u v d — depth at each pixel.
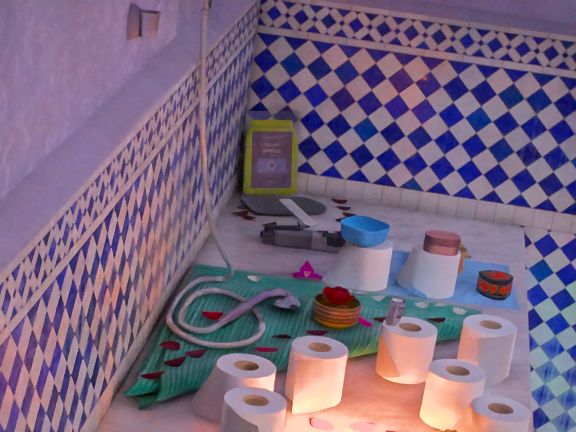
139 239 2.752
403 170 3.994
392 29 3.863
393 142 3.971
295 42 3.916
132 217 2.651
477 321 3.046
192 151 3.195
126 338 2.787
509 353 3.023
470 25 3.828
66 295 2.239
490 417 2.627
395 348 2.946
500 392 2.981
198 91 3.142
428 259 3.393
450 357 3.117
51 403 2.257
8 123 1.980
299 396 2.790
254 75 3.965
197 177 3.324
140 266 2.810
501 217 3.998
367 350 3.055
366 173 4.014
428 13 3.835
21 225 1.988
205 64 3.055
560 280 4.036
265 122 3.947
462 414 2.779
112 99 2.566
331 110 3.966
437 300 3.417
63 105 2.255
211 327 3.022
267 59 3.944
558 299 4.055
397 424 2.793
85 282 2.354
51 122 2.201
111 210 2.464
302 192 4.061
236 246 3.602
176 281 3.273
